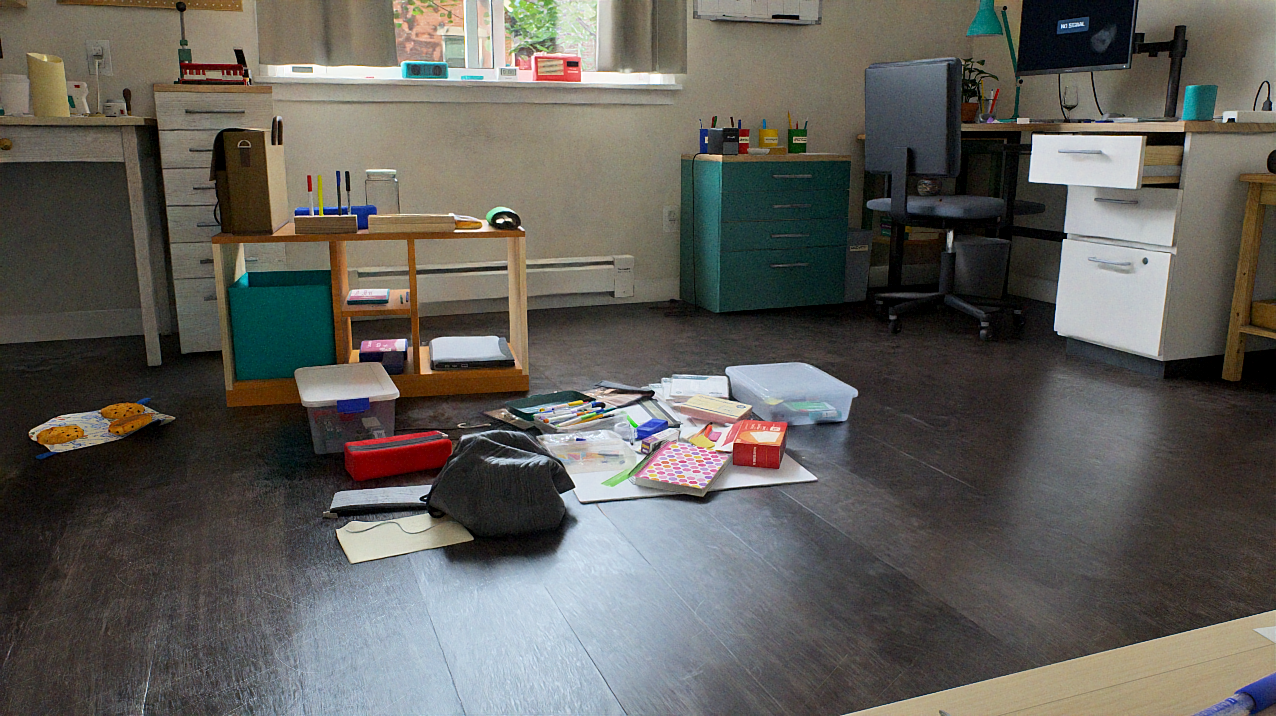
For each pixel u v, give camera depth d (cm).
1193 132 270.0
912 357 314.8
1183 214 275.1
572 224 397.4
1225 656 50.7
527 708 123.5
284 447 224.7
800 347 328.9
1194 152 271.7
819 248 395.4
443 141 372.1
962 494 196.4
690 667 133.0
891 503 191.6
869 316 383.9
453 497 178.6
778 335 348.0
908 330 357.2
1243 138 277.3
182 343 312.2
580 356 315.3
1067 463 214.8
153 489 198.3
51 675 130.8
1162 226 278.6
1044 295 418.0
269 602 151.1
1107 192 295.6
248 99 304.2
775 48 413.4
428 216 259.1
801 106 423.5
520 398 265.9
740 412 241.9
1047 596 153.5
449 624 144.4
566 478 188.3
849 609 149.3
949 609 149.3
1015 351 323.6
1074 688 47.8
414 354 265.3
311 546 171.5
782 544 172.6
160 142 298.0
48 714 122.1
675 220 410.2
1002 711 45.9
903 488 199.7
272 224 250.2
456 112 371.6
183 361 307.5
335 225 254.8
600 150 395.1
